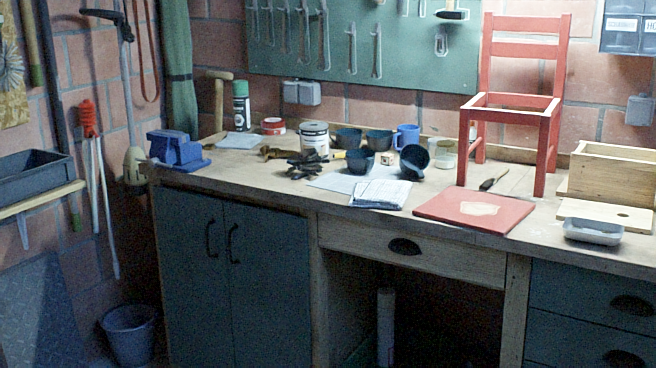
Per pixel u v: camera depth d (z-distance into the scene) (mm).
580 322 1654
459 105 2275
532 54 2020
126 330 2548
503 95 2095
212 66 2775
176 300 2389
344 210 1880
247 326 2241
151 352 2676
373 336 2440
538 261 1662
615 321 1608
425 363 2435
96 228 2580
